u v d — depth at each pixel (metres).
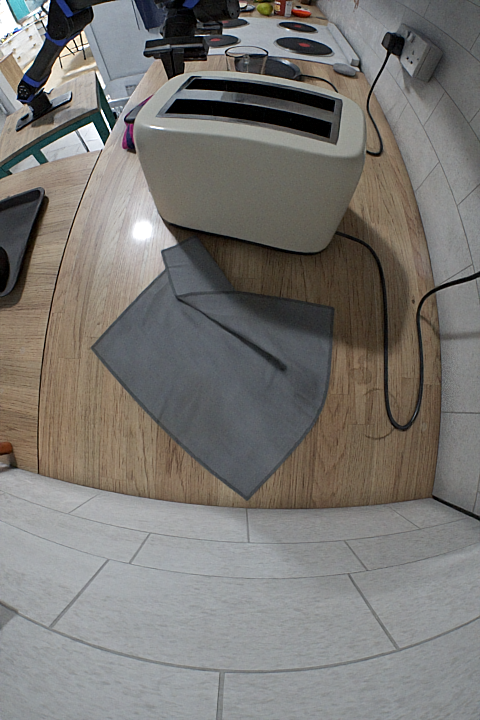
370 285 0.385
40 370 0.373
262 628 0.126
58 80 1.670
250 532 0.276
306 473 0.357
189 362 0.372
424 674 0.061
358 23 0.357
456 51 0.141
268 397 0.367
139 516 0.288
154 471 0.357
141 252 0.392
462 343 0.320
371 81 0.440
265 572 0.196
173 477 0.357
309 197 0.258
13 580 0.118
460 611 0.101
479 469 0.258
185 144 0.220
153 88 0.449
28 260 0.395
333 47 0.488
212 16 0.210
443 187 0.317
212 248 0.392
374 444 0.360
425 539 0.223
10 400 0.368
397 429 0.362
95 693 0.056
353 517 0.310
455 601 0.114
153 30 0.902
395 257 0.391
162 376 0.370
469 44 0.107
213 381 0.369
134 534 0.243
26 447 0.359
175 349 0.374
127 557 0.197
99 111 0.465
